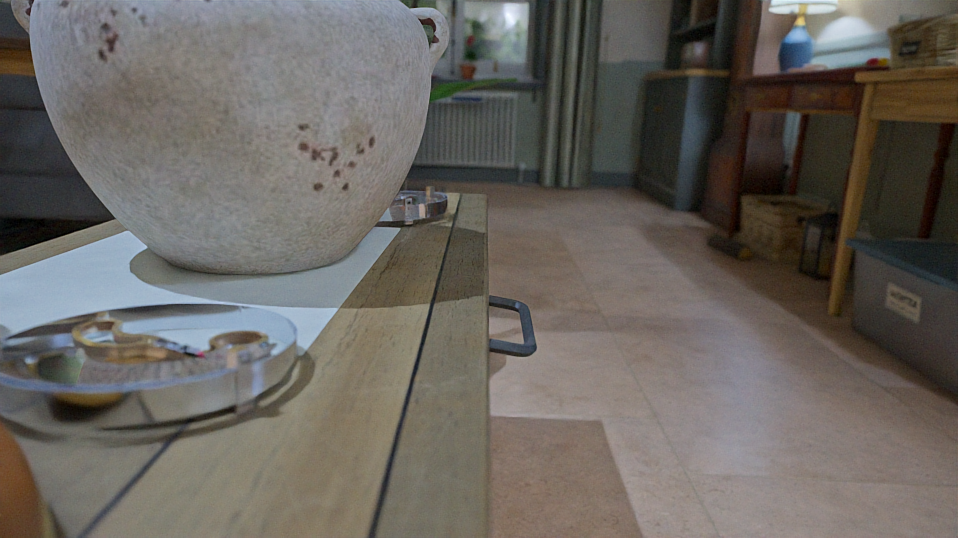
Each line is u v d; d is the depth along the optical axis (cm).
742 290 245.3
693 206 417.0
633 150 522.0
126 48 46.6
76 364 34.5
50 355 35.7
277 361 36.2
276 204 53.2
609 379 162.1
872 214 274.5
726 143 372.1
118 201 54.1
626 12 496.9
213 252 56.1
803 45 299.7
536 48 500.5
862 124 204.4
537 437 133.0
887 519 111.7
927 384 167.4
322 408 35.0
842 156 299.5
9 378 31.5
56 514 25.9
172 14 46.0
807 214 284.9
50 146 231.0
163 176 50.5
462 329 47.7
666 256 295.1
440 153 513.1
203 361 35.5
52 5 48.8
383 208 63.5
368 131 54.3
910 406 154.5
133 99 47.7
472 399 36.7
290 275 59.7
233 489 27.8
